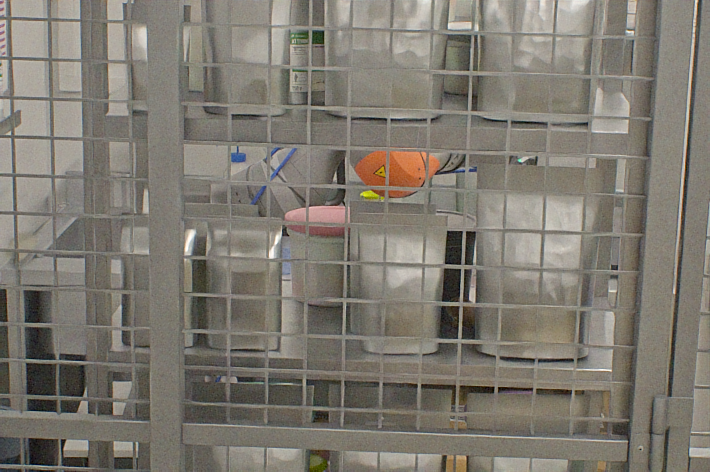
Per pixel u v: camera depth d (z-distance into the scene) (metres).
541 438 2.026
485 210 2.066
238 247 2.064
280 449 2.146
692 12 1.877
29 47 3.794
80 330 3.550
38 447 4.028
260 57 1.997
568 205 2.058
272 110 2.015
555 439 2.025
